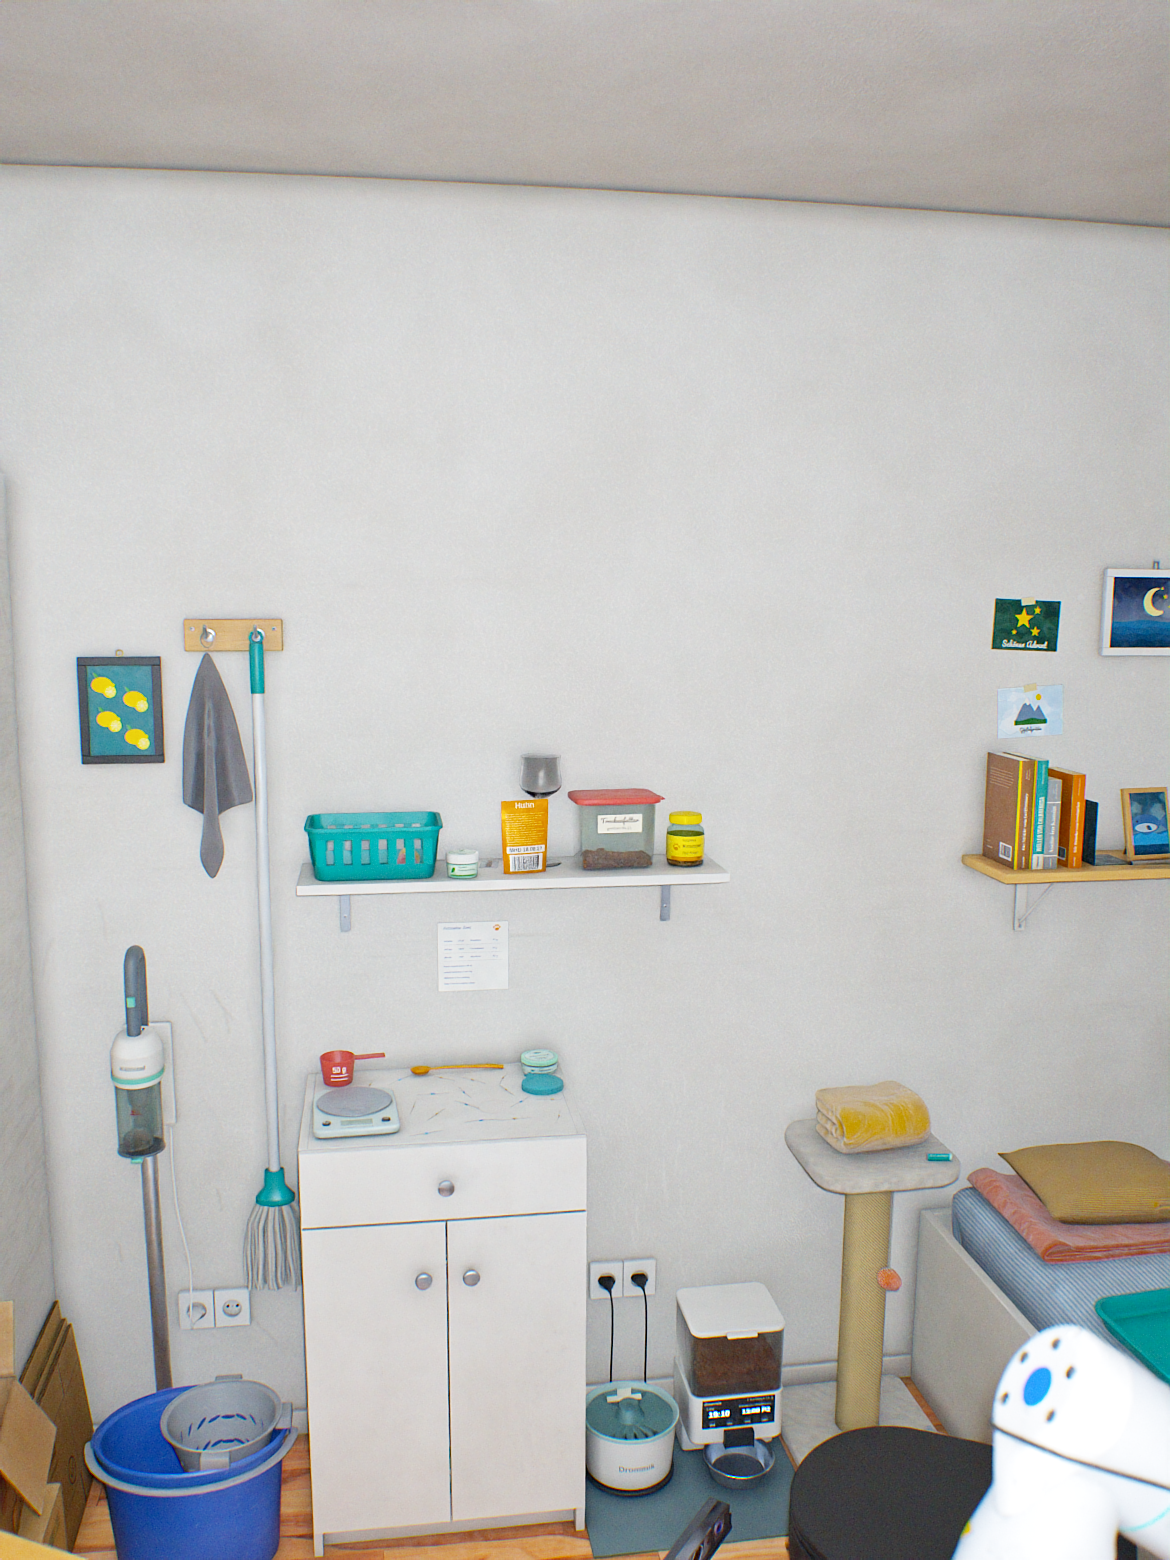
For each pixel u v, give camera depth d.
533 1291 2.304
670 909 2.657
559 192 2.417
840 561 2.608
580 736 2.575
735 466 2.546
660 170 2.310
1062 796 2.624
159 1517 2.197
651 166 2.288
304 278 2.367
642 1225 2.750
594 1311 2.762
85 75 1.861
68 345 2.318
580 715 2.569
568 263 2.438
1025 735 2.726
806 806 2.672
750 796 2.649
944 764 2.707
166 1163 2.566
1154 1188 2.530
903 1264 2.866
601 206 2.433
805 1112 2.773
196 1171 2.578
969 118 2.026
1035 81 1.868
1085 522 2.680
